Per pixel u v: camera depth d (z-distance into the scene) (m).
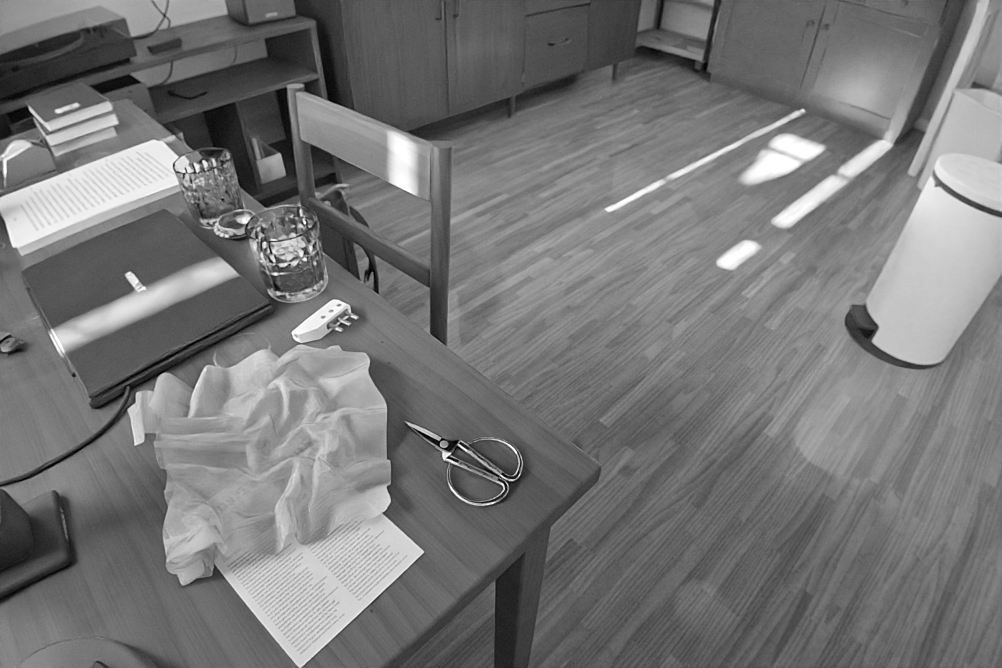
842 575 1.196
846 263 2.106
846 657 1.063
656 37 3.913
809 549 1.244
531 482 0.514
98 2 1.776
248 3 1.858
